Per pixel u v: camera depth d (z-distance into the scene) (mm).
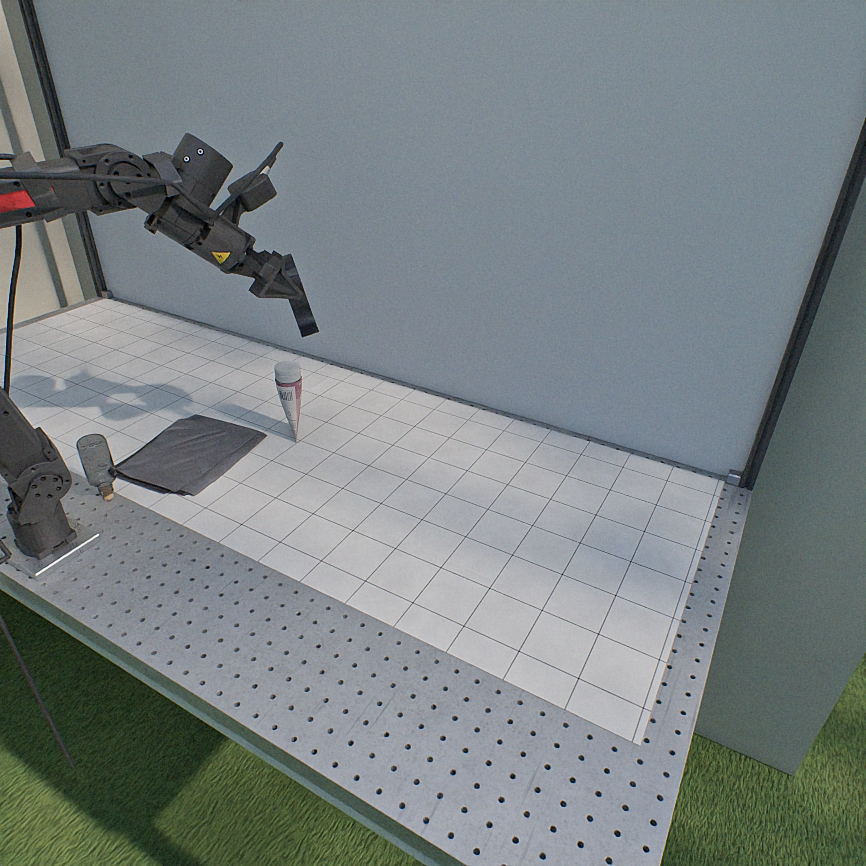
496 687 690
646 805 588
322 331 1329
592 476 1021
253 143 1198
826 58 734
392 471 1021
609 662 720
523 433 1126
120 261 1561
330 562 845
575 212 958
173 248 1443
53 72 1378
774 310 883
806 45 738
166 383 1254
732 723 1377
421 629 754
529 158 955
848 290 904
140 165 700
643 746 637
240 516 920
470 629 755
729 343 933
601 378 1061
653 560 861
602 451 1082
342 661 715
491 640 742
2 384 1237
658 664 719
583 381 1080
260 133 1179
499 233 1034
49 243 1681
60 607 772
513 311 1086
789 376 893
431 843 558
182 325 1495
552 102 903
